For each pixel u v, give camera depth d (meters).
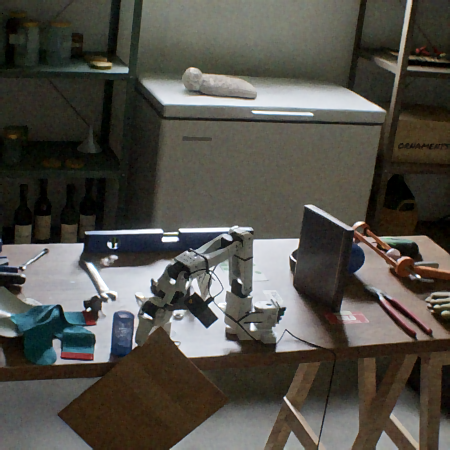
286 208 3.663
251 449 2.834
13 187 3.923
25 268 2.175
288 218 3.684
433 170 4.017
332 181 3.682
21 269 2.167
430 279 2.384
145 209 3.604
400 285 2.327
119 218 3.691
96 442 1.862
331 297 2.135
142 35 3.843
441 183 4.613
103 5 3.741
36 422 2.833
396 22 4.187
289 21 4.023
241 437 2.892
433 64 3.994
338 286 2.110
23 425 2.808
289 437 2.919
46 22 3.694
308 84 3.923
